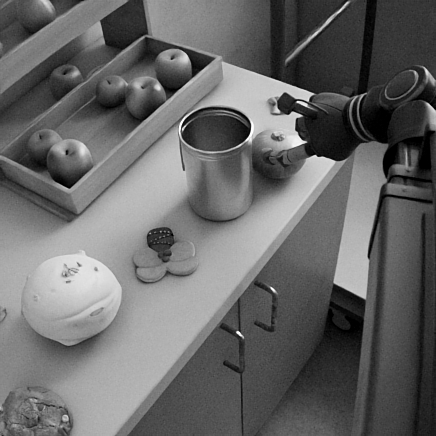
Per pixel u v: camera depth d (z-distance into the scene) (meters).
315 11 1.863
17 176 0.945
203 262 0.842
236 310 0.923
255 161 0.881
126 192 0.938
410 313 0.421
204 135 0.856
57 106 0.999
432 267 0.437
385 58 1.826
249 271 0.828
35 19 0.897
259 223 0.869
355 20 1.787
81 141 0.996
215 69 1.020
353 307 1.539
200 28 1.522
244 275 0.822
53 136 0.944
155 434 0.894
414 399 0.384
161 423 0.892
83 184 0.884
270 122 0.990
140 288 0.831
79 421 0.732
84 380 0.763
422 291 0.430
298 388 1.676
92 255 0.876
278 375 1.390
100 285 0.745
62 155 0.893
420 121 0.549
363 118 0.648
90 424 0.728
